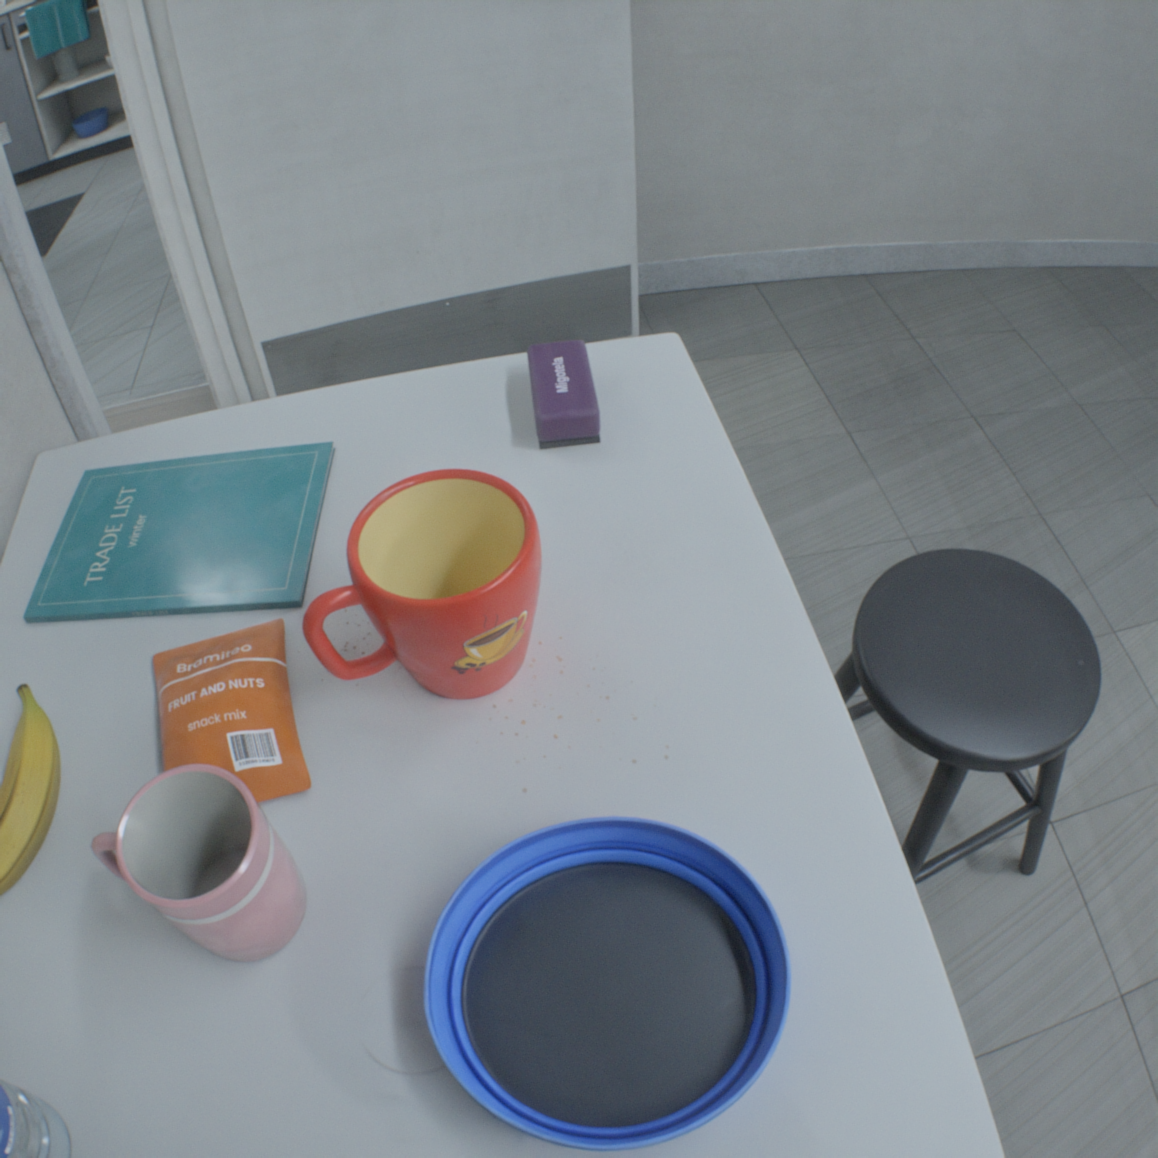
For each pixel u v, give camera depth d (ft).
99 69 10.635
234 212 5.273
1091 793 4.181
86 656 2.016
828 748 1.772
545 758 1.797
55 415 2.827
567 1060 1.381
